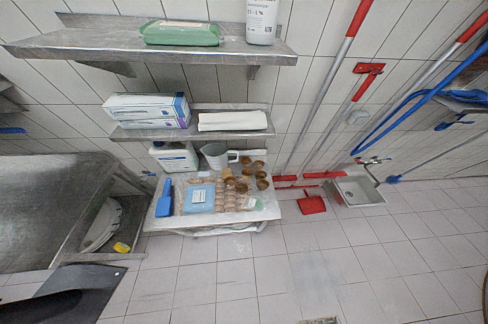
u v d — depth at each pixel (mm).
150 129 652
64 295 1083
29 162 989
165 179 980
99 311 1131
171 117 610
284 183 1782
